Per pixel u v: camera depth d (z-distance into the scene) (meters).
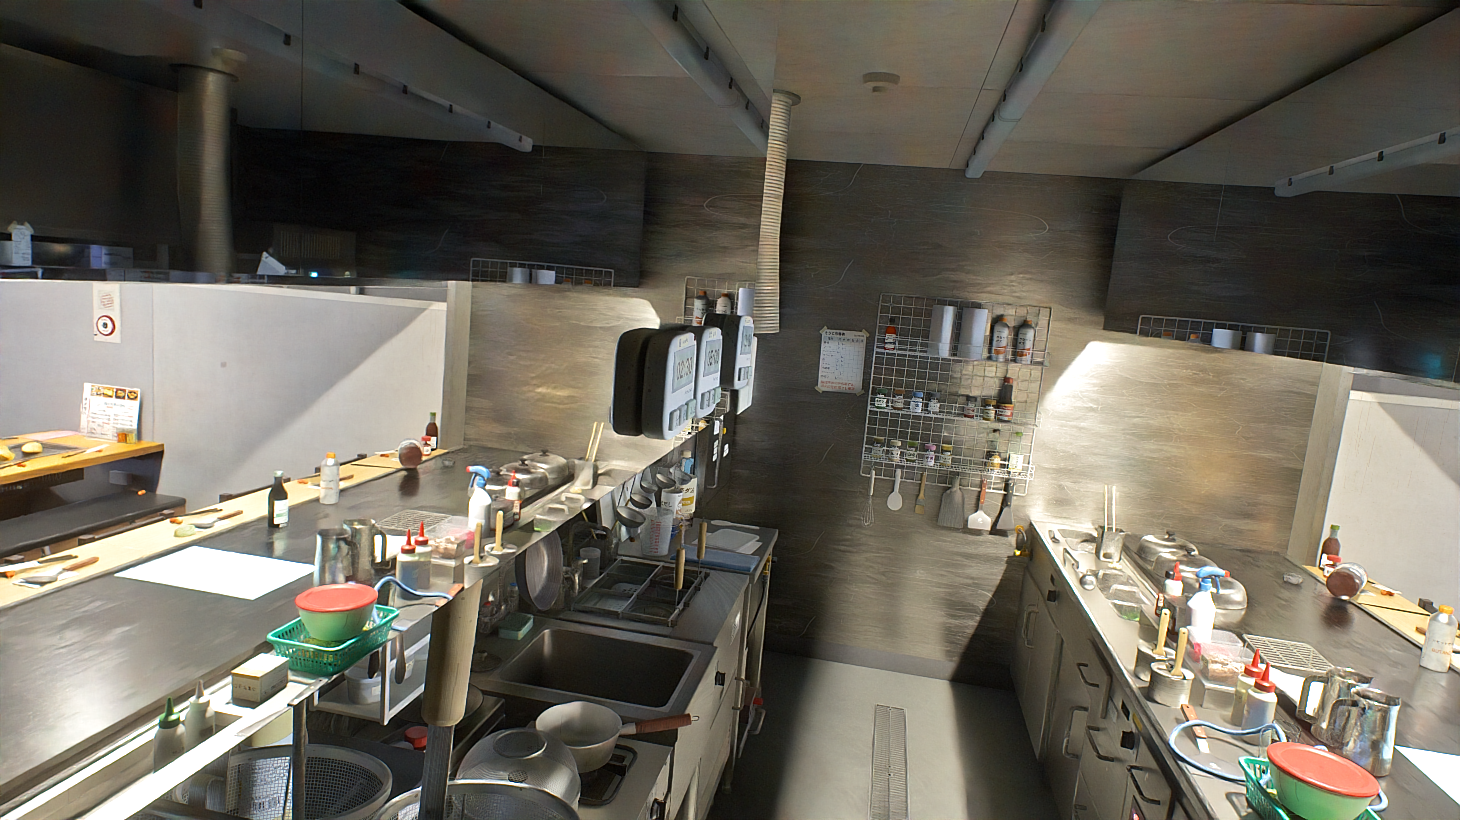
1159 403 3.864
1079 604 2.958
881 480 4.158
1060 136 2.988
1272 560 3.722
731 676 2.899
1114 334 3.864
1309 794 1.629
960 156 3.568
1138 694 2.268
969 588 4.141
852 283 4.063
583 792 1.736
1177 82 2.191
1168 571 2.654
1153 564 3.429
